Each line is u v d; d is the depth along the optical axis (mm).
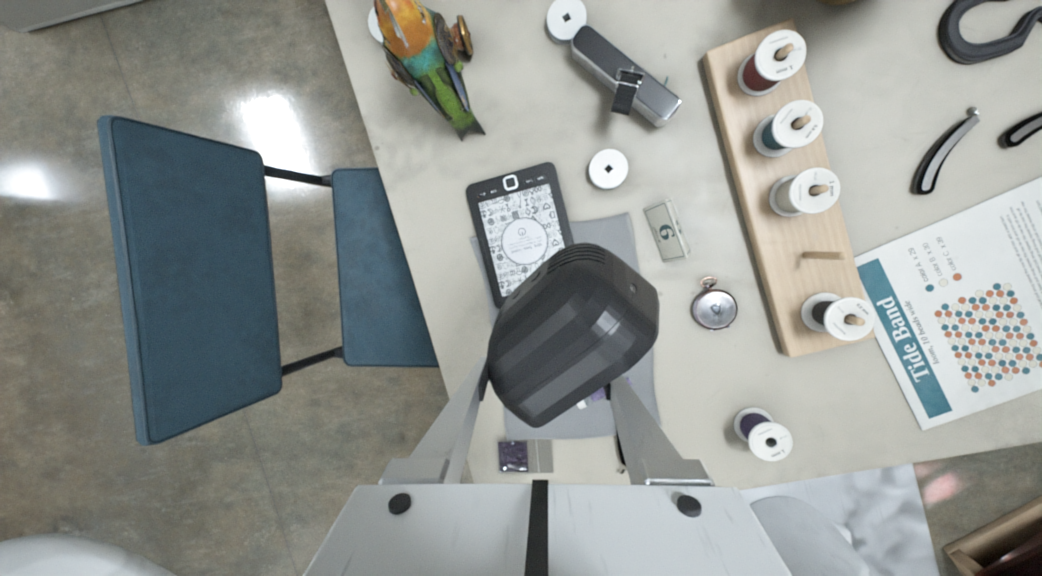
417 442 1380
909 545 653
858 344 494
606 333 177
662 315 516
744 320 505
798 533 604
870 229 479
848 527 660
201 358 583
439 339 553
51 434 1536
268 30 1284
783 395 510
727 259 500
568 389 193
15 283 1483
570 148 506
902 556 656
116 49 1347
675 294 511
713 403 521
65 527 1573
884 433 502
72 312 1471
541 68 500
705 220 498
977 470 1191
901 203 473
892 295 482
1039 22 441
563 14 478
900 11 453
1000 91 451
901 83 460
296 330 1385
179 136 555
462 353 552
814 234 468
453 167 526
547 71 500
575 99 500
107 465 1524
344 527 110
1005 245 464
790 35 408
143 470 1509
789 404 510
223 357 612
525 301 211
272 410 1428
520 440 556
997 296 471
